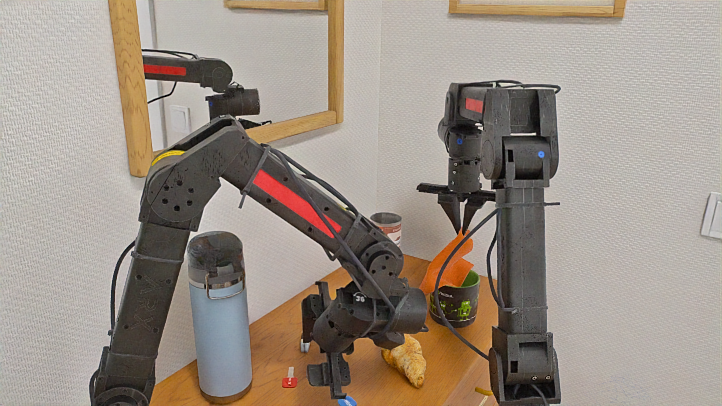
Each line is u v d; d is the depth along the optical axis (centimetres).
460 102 89.8
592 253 112.8
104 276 77.0
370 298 69.9
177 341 91.2
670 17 94.4
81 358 76.5
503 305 69.2
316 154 113.7
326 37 106.9
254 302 106.1
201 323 77.7
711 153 96.6
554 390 69.7
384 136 132.5
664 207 103.1
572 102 106.9
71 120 68.7
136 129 74.0
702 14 91.9
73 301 73.8
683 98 96.6
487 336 101.4
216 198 92.2
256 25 90.5
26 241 66.9
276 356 94.4
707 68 93.5
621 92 101.7
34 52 63.4
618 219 108.2
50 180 67.9
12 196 64.5
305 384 87.6
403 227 136.7
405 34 122.2
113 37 70.6
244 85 90.9
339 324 69.7
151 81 75.9
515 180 68.9
